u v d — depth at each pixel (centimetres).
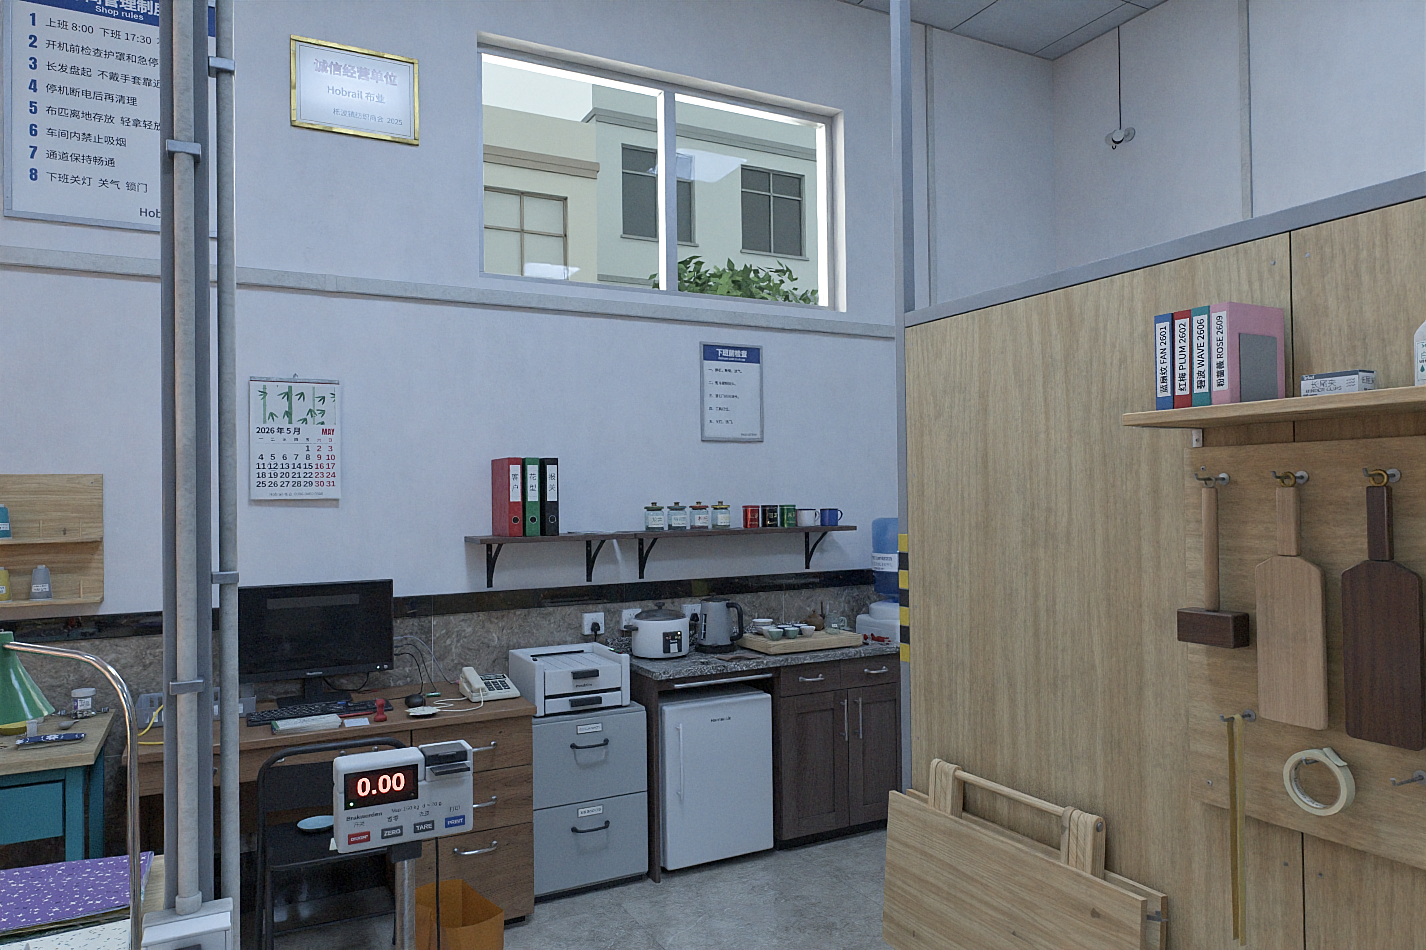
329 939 313.6
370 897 346.2
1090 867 195.5
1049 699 212.2
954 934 226.0
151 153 326.4
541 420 390.6
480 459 378.5
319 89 352.1
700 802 363.1
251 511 339.7
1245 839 171.7
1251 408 149.0
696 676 365.5
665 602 413.4
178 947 102.5
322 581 350.3
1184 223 461.5
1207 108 450.4
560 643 390.8
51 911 145.4
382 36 363.6
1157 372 167.3
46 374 311.9
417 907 240.3
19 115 309.1
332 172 354.4
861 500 466.3
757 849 374.6
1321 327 159.4
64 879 156.3
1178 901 183.9
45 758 252.9
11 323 307.7
